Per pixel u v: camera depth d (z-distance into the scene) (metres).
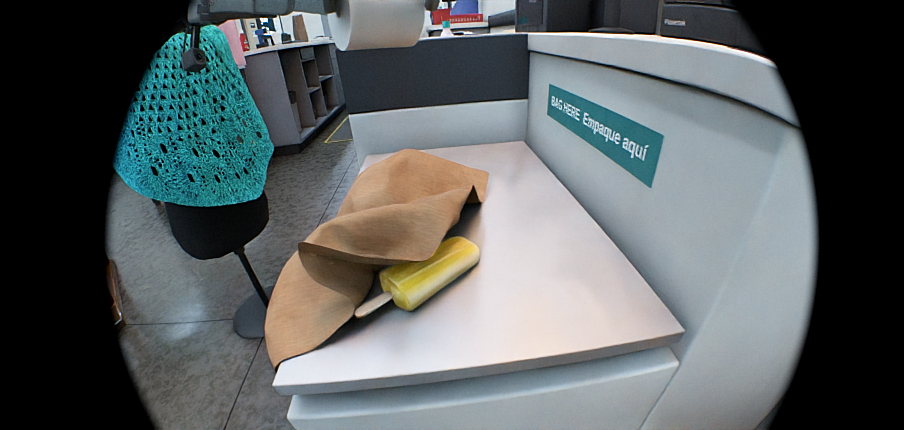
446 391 0.256
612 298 0.276
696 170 0.226
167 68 0.603
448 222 0.291
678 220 0.252
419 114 0.624
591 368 0.265
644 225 0.302
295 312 0.277
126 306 1.212
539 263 0.323
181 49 0.633
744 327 0.244
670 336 0.241
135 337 1.060
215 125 0.745
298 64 2.836
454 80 0.596
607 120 0.345
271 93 2.506
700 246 0.230
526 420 0.277
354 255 0.246
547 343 0.242
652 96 0.264
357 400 0.253
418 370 0.229
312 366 0.235
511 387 0.256
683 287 0.253
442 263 0.299
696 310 0.239
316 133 3.296
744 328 0.245
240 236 0.900
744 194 0.184
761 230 0.182
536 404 0.263
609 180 0.359
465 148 0.639
